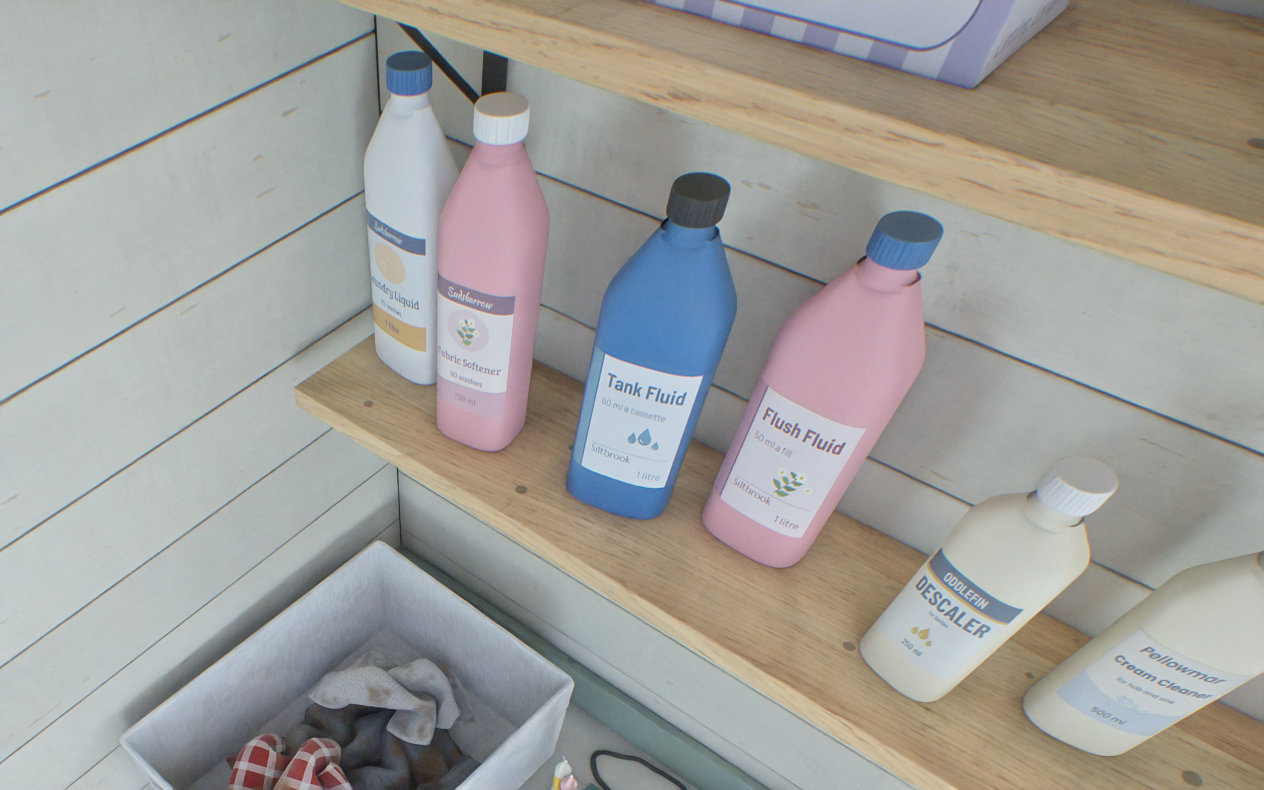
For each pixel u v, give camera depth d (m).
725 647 0.603
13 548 0.709
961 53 0.327
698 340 0.523
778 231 0.559
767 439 0.562
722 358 0.653
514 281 0.581
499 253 0.563
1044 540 0.443
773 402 0.542
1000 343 0.512
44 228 0.568
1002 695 0.572
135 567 0.836
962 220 0.483
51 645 0.813
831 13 0.347
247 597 1.017
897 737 0.558
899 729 0.561
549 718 0.973
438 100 0.675
